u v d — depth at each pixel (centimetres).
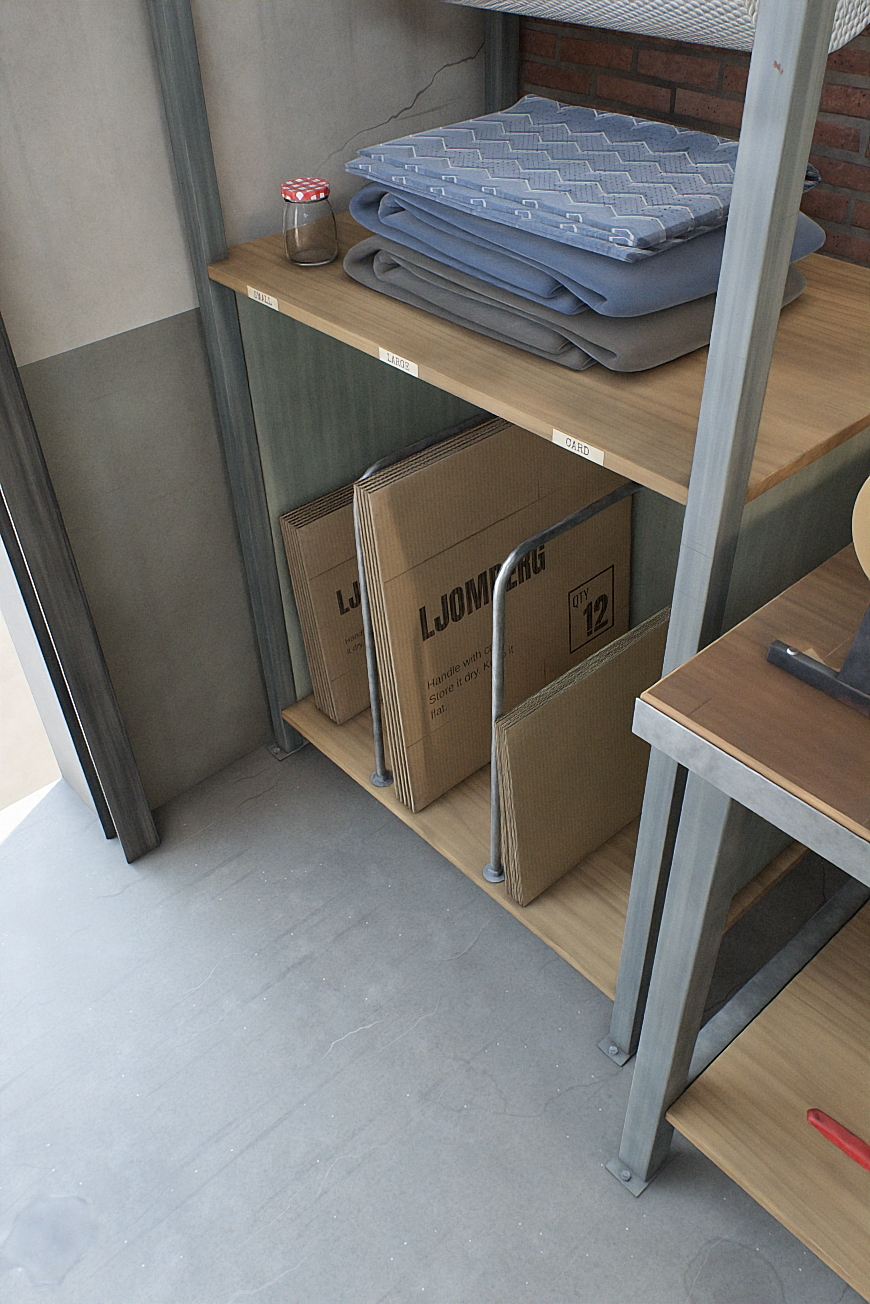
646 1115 137.0
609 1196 146.1
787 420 110.4
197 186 142.9
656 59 153.7
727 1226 142.6
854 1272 119.7
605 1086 158.1
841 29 102.9
